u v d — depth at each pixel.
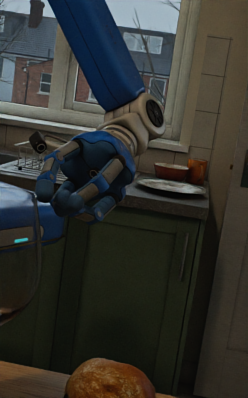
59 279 2.026
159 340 2.011
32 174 2.015
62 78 2.655
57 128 2.501
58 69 2.651
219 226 2.503
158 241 1.963
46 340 2.070
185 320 1.986
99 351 2.057
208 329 2.454
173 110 2.610
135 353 2.040
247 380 2.467
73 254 2.004
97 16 0.811
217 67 2.391
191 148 2.459
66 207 0.678
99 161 0.734
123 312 2.021
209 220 2.505
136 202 1.908
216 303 2.431
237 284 2.406
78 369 0.601
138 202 1.907
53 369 2.084
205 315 2.576
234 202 2.353
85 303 2.035
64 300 2.036
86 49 0.827
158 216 1.941
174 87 2.603
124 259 1.990
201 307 2.572
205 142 2.447
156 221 1.945
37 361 2.088
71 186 0.753
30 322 2.076
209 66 2.394
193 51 2.555
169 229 1.943
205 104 2.421
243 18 2.352
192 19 2.534
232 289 2.412
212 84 2.404
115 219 1.963
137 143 0.814
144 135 0.822
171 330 1.999
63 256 2.010
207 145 2.448
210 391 2.498
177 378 2.024
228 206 2.359
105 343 2.049
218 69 2.391
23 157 2.392
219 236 2.510
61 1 0.814
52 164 0.677
